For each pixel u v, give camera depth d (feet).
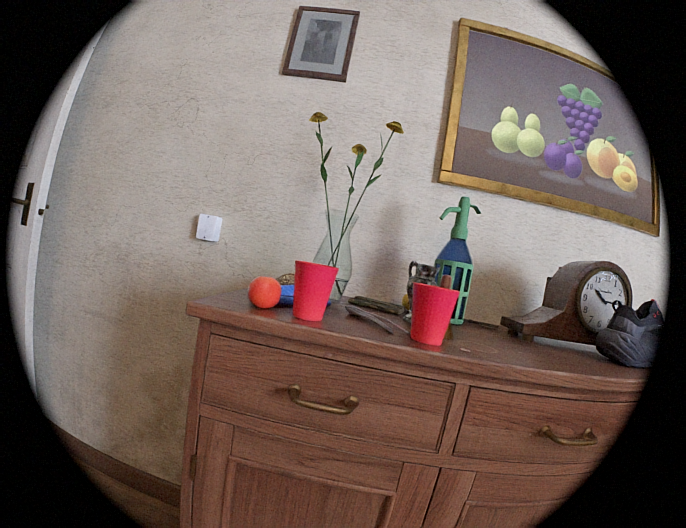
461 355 1.348
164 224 3.090
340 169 2.978
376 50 2.967
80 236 3.162
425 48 2.935
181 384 3.062
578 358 1.690
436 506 1.382
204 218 2.946
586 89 2.790
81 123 3.185
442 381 1.397
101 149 3.157
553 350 1.853
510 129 2.847
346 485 1.406
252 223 3.029
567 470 1.334
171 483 3.044
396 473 1.398
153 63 3.129
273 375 1.440
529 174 2.832
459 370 1.327
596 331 1.978
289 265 3.001
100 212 3.146
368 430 1.408
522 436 1.359
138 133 3.126
